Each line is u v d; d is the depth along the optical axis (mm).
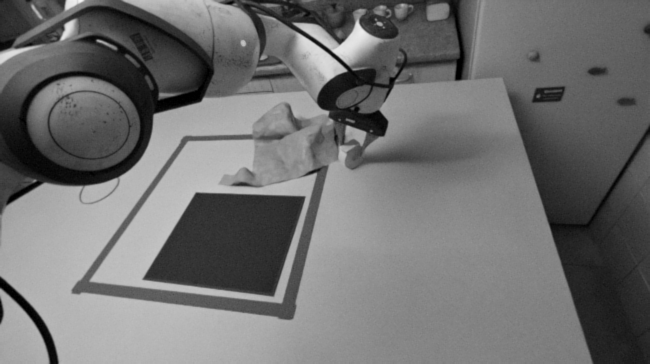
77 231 922
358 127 745
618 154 1232
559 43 987
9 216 1028
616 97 1076
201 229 835
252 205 859
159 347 646
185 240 819
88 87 228
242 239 788
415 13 1522
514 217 696
